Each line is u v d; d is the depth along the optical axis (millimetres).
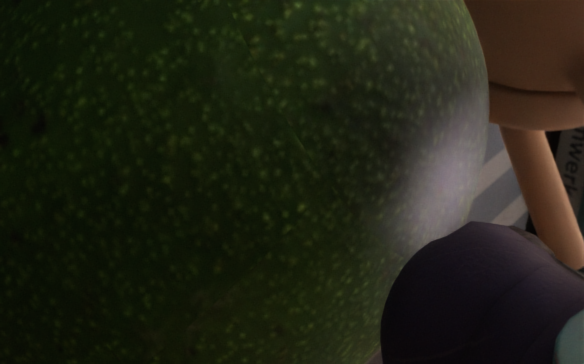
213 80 163
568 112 314
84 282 167
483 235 105
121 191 164
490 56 306
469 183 185
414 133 171
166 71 164
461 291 101
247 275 167
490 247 104
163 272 166
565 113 314
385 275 175
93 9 169
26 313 171
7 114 170
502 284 101
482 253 103
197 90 163
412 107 170
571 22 294
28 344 173
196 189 164
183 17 165
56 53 169
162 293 167
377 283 175
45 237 167
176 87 163
